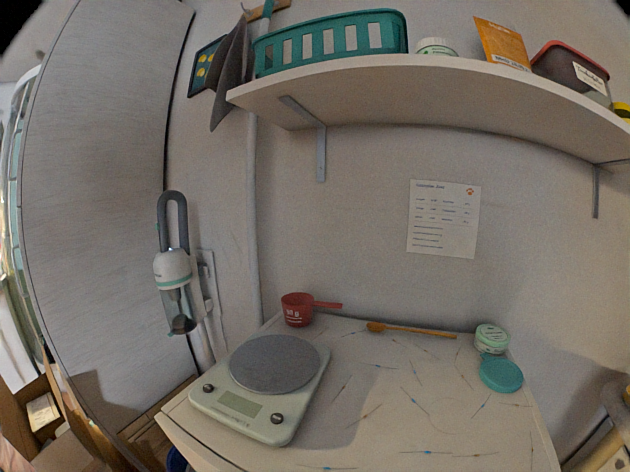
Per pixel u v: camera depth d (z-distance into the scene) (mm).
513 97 161
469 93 193
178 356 707
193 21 409
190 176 561
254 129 404
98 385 361
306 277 505
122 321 485
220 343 697
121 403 428
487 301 378
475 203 345
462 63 144
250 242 468
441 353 336
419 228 395
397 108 289
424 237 396
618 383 180
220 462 150
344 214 439
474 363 298
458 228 368
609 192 196
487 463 130
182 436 167
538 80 112
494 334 322
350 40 324
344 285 478
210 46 415
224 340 669
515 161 293
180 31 388
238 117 460
